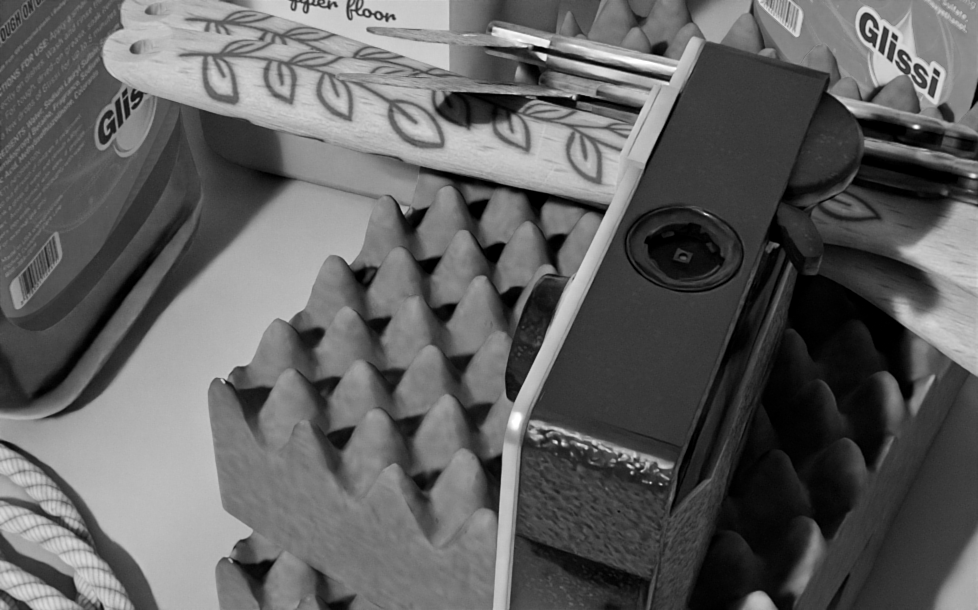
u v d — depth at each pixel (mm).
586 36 482
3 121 428
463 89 376
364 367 387
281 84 401
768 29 560
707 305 302
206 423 501
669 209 317
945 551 475
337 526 391
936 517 483
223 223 556
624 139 397
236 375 397
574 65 435
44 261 468
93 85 465
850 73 531
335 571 403
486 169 396
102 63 466
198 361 517
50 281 475
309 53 408
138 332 524
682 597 330
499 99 403
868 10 512
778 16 553
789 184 326
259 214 559
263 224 556
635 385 290
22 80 431
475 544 363
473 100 401
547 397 288
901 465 409
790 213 321
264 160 563
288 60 405
